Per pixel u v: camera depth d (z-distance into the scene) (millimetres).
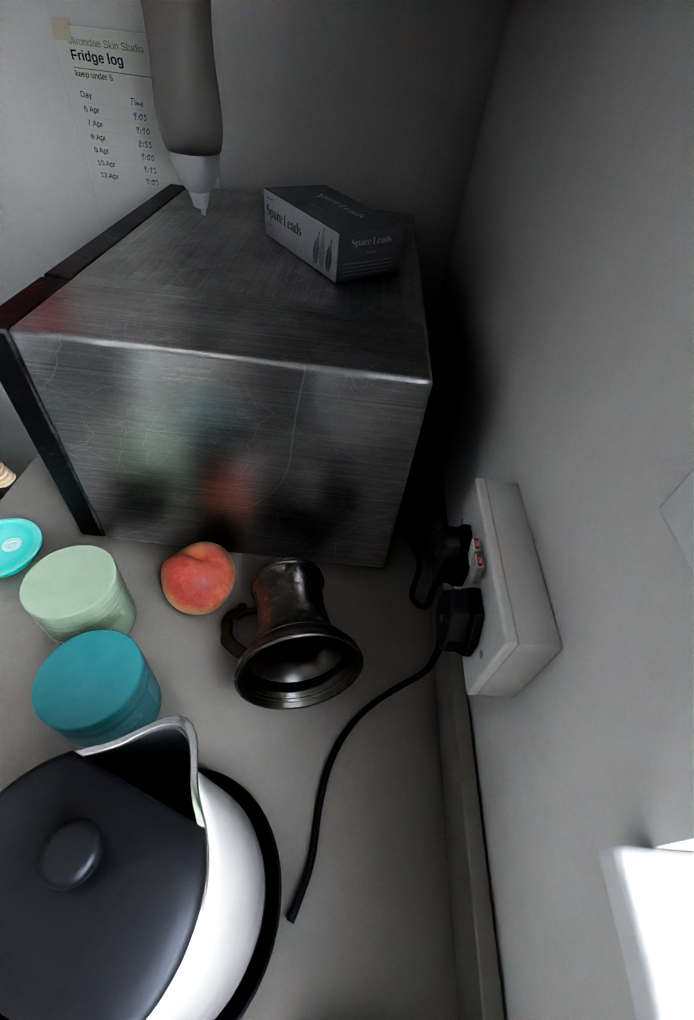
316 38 605
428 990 336
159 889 196
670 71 233
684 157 216
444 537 359
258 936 327
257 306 438
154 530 546
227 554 515
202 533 545
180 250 515
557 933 248
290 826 395
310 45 610
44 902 188
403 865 384
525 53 483
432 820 408
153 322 396
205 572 480
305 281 490
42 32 613
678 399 201
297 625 404
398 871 381
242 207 648
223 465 461
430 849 394
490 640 295
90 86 651
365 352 397
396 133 671
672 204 221
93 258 481
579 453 280
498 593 294
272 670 465
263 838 373
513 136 492
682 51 225
